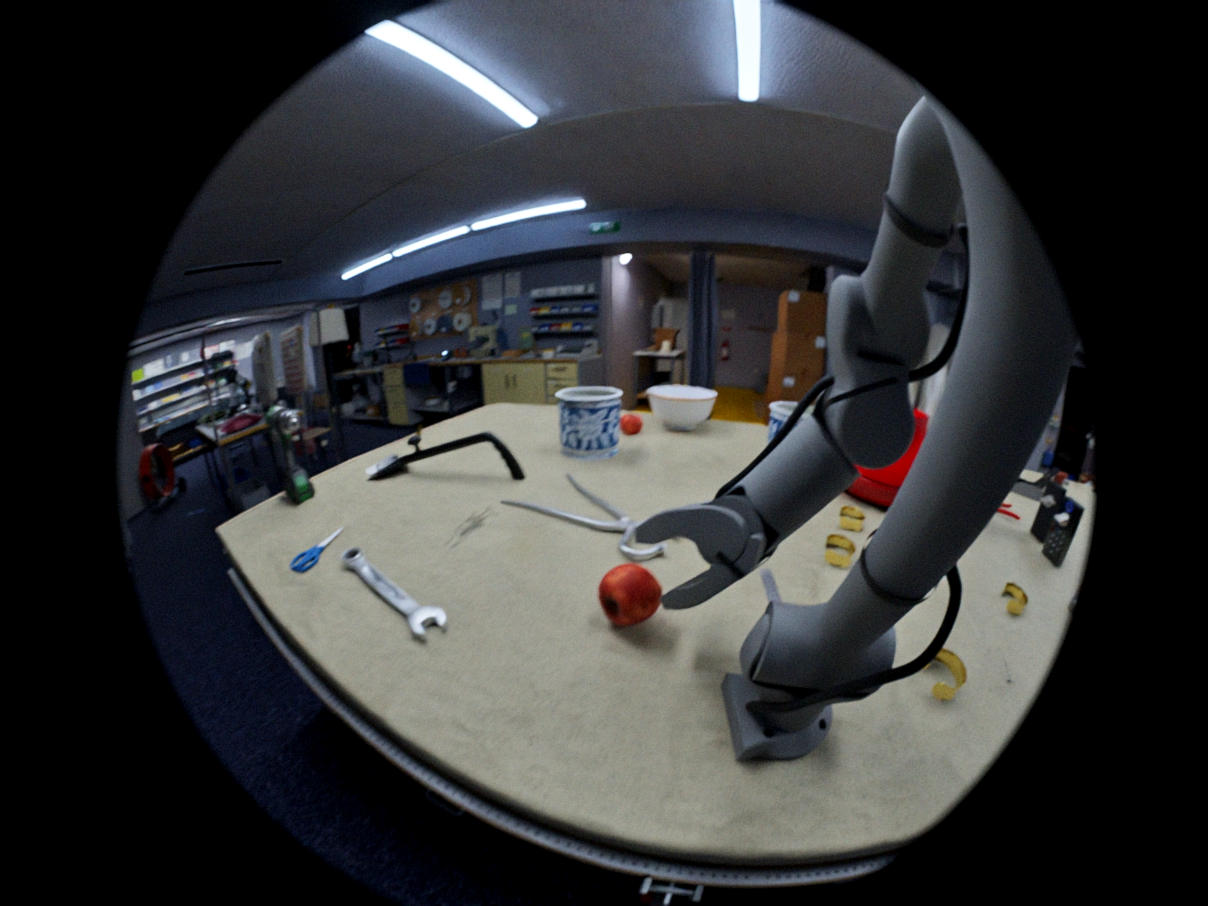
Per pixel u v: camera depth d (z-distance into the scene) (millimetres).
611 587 357
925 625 301
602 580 376
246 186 745
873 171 1119
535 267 3508
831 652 171
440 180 1682
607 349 3780
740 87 779
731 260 4381
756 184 1792
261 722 588
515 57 650
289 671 864
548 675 311
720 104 943
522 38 543
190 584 1023
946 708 181
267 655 885
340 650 293
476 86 766
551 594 430
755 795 176
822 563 465
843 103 668
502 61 662
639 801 185
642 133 1319
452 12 326
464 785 219
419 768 225
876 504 629
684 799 183
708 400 1055
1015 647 192
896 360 178
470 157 1455
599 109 1090
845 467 213
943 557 91
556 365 3171
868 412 189
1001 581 315
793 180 1590
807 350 2959
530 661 327
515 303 3738
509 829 182
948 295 2095
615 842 162
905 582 110
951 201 72
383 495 676
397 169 1366
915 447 548
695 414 1068
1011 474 59
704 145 1383
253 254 1639
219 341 3706
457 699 270
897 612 122
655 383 6216
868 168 1112
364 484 725
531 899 351
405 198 1825
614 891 391
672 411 1073
